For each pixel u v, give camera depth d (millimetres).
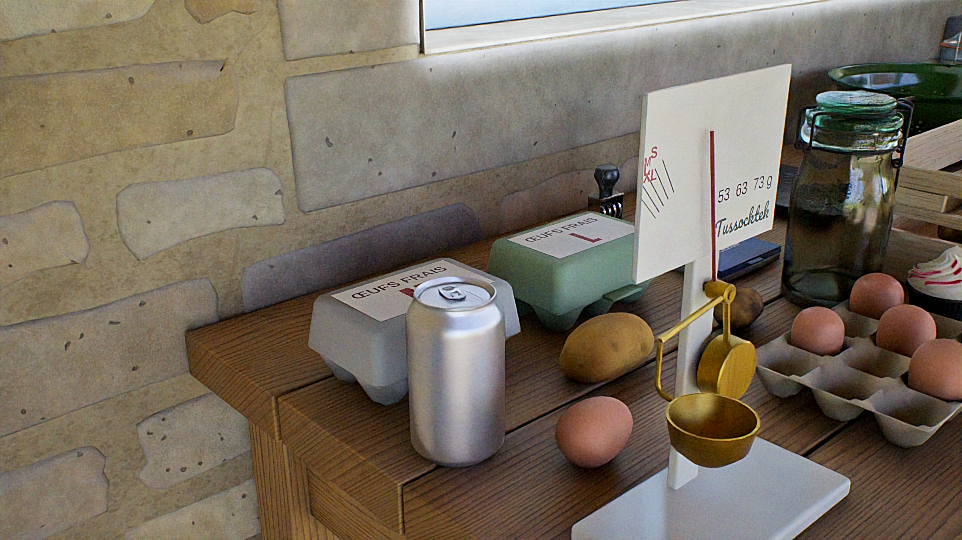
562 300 780
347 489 667
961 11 1770
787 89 527
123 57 741
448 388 592
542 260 787
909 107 810
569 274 779
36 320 751
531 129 1070
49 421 783
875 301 771
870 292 774
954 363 642
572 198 1153
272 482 865
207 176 816
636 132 1212
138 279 802
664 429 668
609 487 602
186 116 784
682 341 536
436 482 609
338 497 812
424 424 611
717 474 589
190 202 808
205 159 812
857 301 783
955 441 650
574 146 1129
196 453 885
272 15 817
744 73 493
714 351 530
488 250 1019
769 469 593
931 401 646
